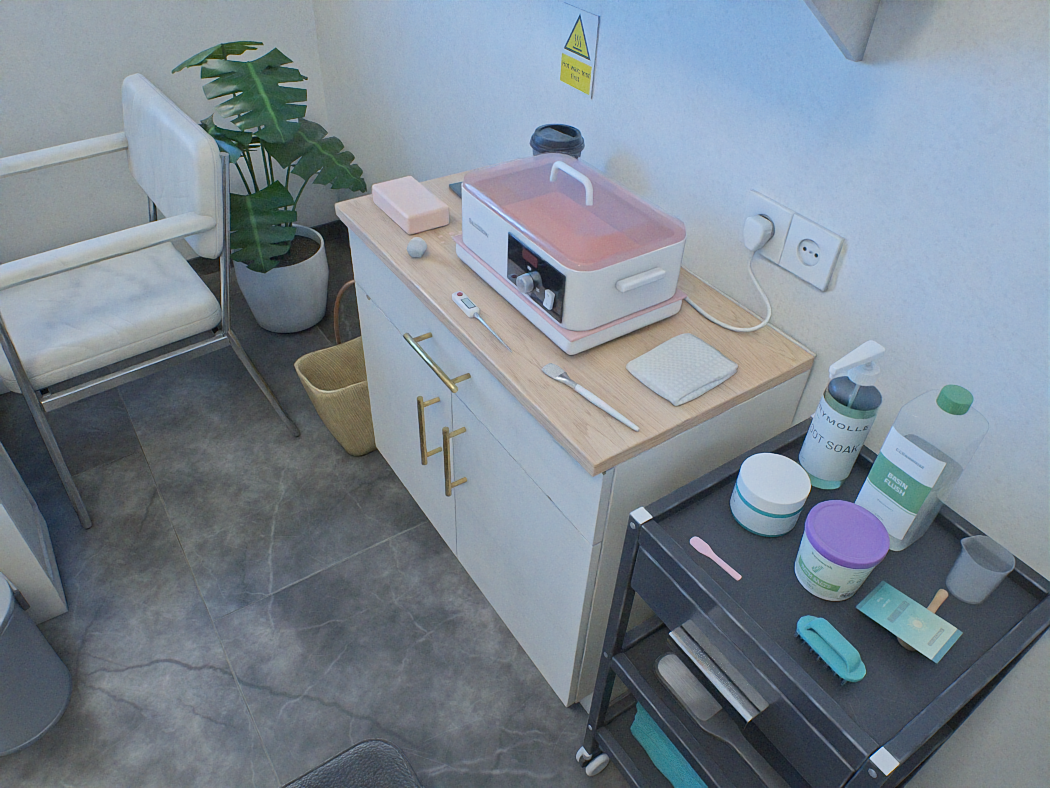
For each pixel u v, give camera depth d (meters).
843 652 0.775
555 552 1.175
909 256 0.952
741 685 0.837
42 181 2.155
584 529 1.064
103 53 2.061
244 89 1.854
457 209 1.422
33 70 1.991
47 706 1.383
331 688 1.493
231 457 1.955
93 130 2.156
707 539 0.927
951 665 0.808
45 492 1.840
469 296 1.203
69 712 1.432
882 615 0.821
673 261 1.086
